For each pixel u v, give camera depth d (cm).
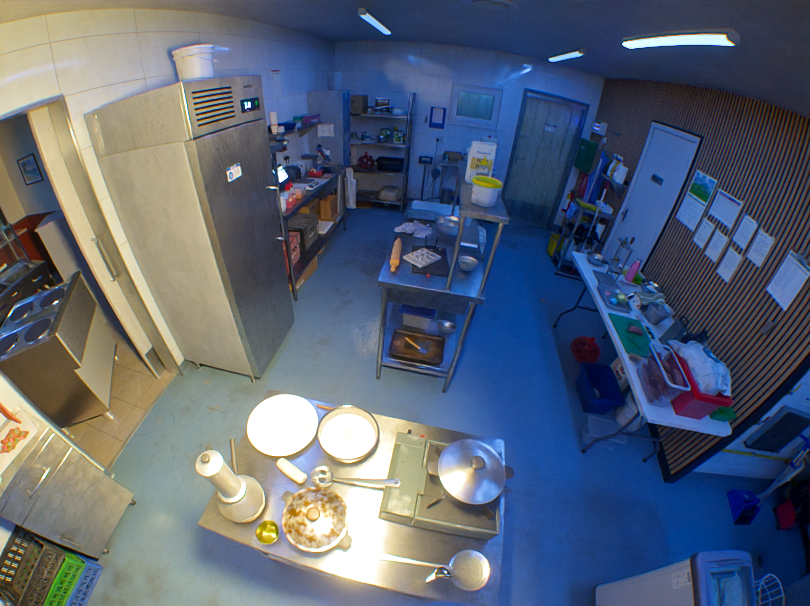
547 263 373.1
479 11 149.2
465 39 262.6
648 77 177.9
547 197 433.7
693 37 54.5
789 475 109.4
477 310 298.5
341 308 298.6
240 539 81.4
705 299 154.5
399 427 108.3
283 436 105.3
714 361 109.2
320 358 253.6
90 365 189.7
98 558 129.7
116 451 190.4
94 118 104.3
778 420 97.8
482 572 73.7
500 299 312.4
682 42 65.0
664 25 65.6
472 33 225.9
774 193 81.9
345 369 245.6
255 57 211.7
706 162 138.4
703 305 155.6
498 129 378.0
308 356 255.2
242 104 129.0
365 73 367.4
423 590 72.4
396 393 229.6
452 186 461.0
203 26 146.6
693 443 148.6
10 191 273.6
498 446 102.2
